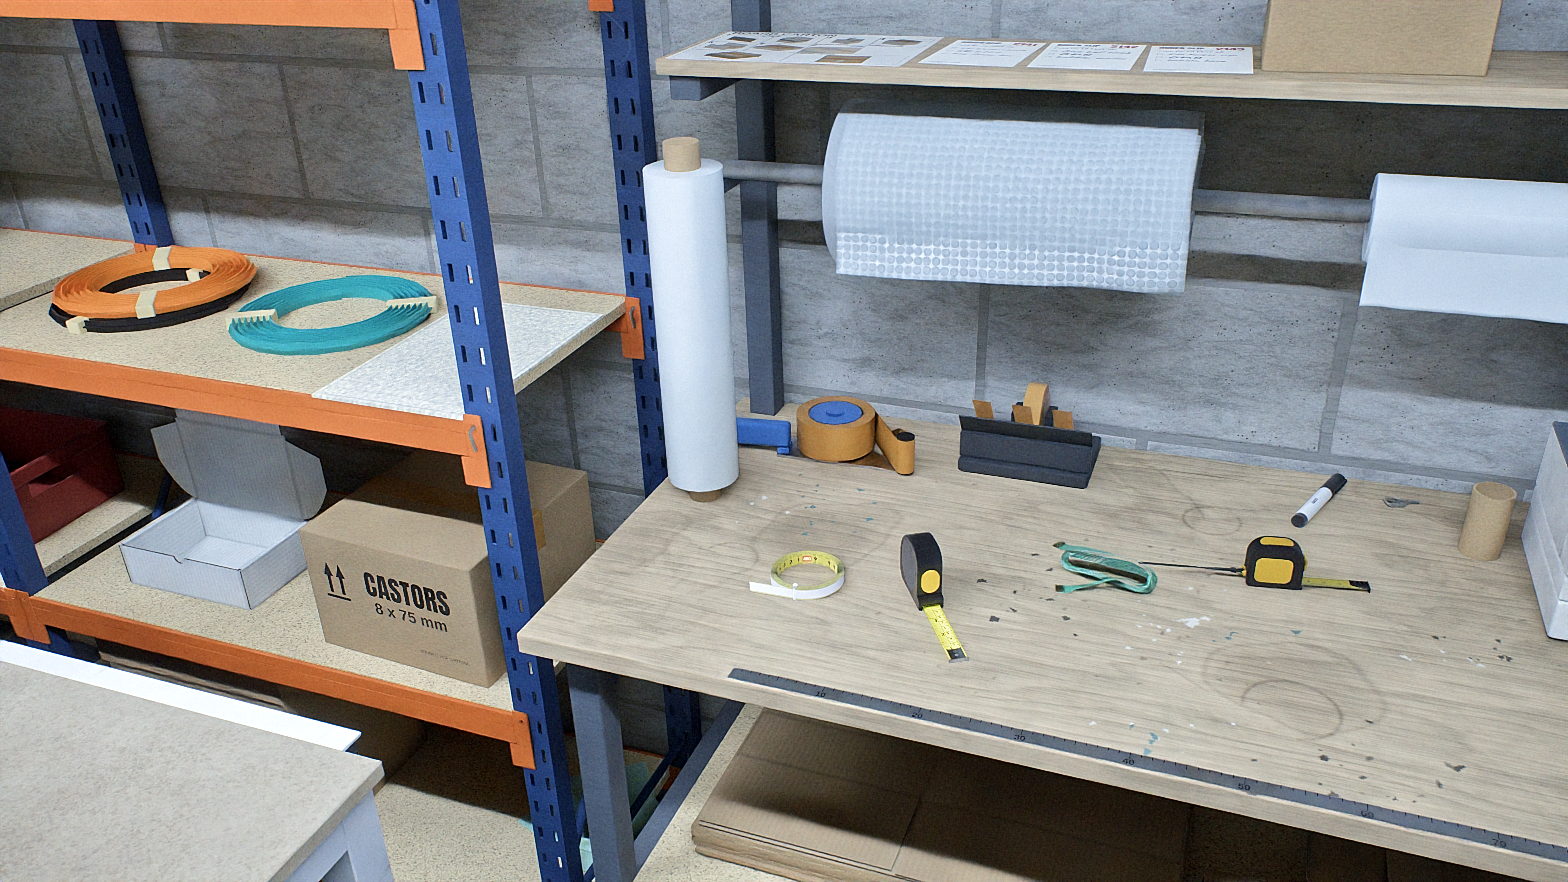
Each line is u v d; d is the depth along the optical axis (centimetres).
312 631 189.4
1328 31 120.4
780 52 143.3
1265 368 158.0
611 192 181.8
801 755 168.5
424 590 171.5
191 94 202.6
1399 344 150.8
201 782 117.9
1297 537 147.3
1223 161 148.9
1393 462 157.4
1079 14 147.6
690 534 152.8
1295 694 121.7
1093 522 152.0
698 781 172.8
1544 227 122.2
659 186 139.0
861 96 161.7
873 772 165.1
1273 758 113.8
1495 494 141.7
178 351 172.3
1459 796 108.8
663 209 140.0
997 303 167.4
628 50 166.3
